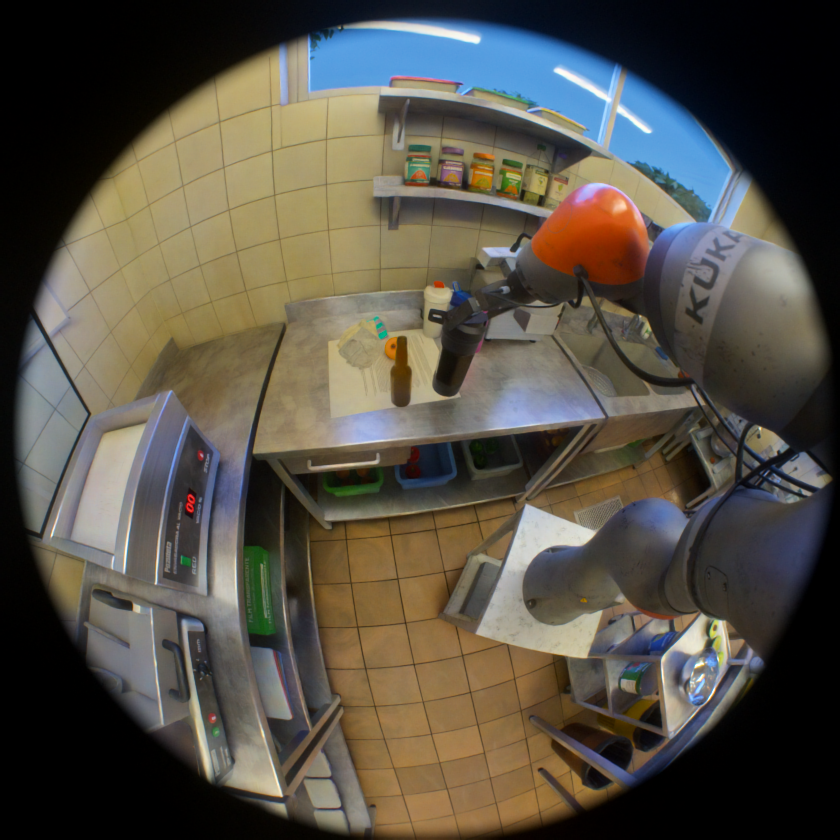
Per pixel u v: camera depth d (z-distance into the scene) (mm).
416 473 1374
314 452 720
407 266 999
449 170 557
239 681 300
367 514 1314
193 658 248
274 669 521
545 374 966
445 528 1492
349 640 1061
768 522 53
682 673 284
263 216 647
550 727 584
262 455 686
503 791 393
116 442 360
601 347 1296
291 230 741
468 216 835
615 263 189
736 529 87
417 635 1117
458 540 1454
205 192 439
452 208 800
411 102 321
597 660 829
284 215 678
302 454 718
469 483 1461
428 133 508
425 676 970
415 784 459
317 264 900
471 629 573
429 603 1229
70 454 224
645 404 950
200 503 490
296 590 1034
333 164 560
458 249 962
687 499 1641
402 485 1359
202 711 167
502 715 798
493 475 1462
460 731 738
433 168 643
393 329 1047
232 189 491
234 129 281
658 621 679
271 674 505
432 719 793
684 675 269
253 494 953
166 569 295
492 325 966
